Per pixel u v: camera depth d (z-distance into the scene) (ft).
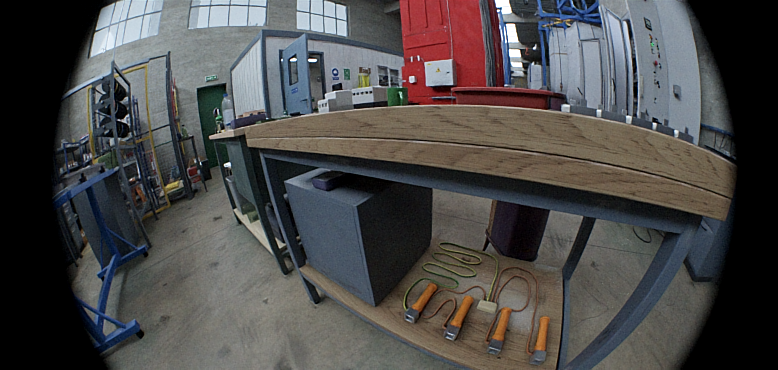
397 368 1.870
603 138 0.399
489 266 2.348
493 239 3.215
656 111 2.225
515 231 2.614
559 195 0.613
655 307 1.104
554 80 13.990
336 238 1.860
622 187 0.388
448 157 0.727
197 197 7.453
